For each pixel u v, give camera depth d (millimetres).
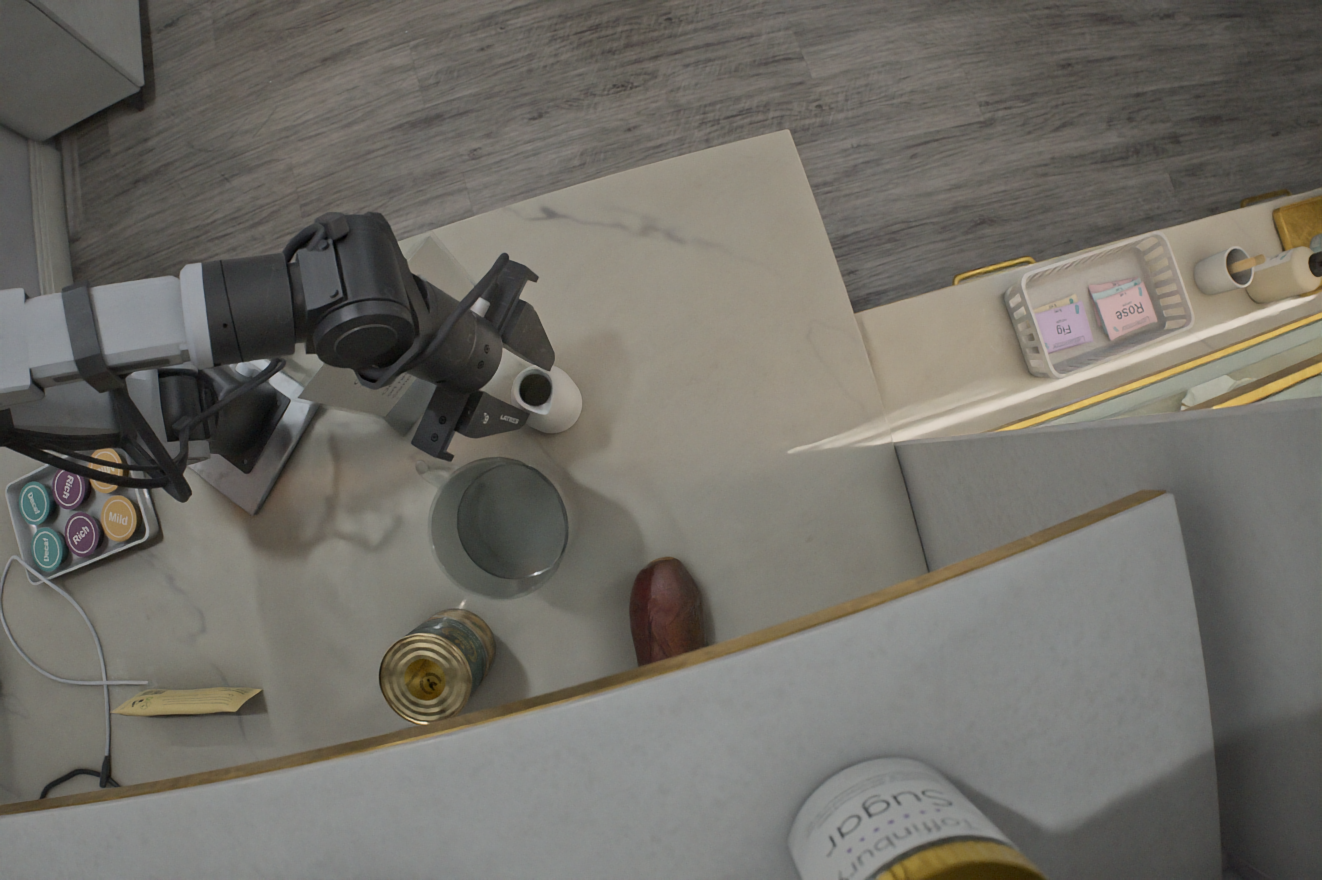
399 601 744
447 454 552
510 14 1685
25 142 1545
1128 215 1670
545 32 1683
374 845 303
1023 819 303
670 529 747
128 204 1670
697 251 756
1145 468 355
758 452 749
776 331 753
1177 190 1673
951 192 1670
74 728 738
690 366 752
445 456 550
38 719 738
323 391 567
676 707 306
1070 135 1677
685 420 750
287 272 388
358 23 1685
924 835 229
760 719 305
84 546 720
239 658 741
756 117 1676
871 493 748
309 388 540
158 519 746
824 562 745
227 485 737
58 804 311
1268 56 1690
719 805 304
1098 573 307
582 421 750
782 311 754
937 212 1668
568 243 756
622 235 757
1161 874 302
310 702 740
